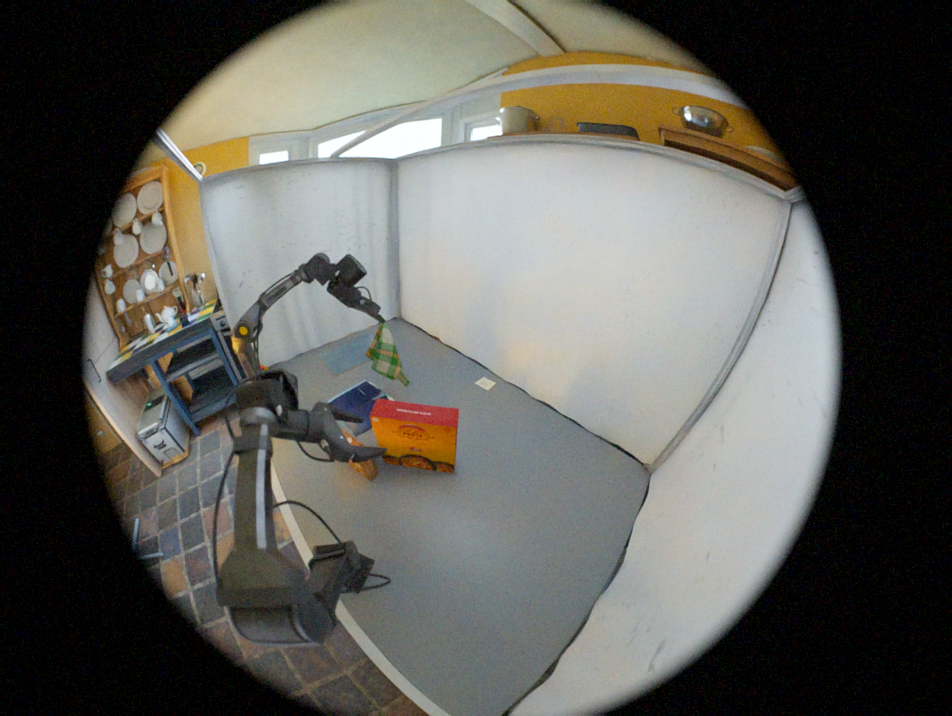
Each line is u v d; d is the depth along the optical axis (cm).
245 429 22.9
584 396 80.2
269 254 80.5
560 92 85.1
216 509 14.6
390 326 138.4
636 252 51.5
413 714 33.2
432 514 57.1
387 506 57.6
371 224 109.6
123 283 73.1
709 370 46.0
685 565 20.5
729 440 29.0
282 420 29.6
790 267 18.7
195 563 60.8
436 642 30.4
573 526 53.8
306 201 81.3
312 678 38.2
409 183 98.8
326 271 53.2
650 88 52.8
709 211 33.0
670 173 35.8
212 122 64.2
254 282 80.8
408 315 141.0
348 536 49.0
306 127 134.1
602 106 76.0
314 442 37.5
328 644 56.9
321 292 107.1
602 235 56.6
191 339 114.3
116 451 80.0
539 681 42.3
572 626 31.9
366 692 39.7
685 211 37.5
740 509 16.9
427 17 45.6
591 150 46.4
